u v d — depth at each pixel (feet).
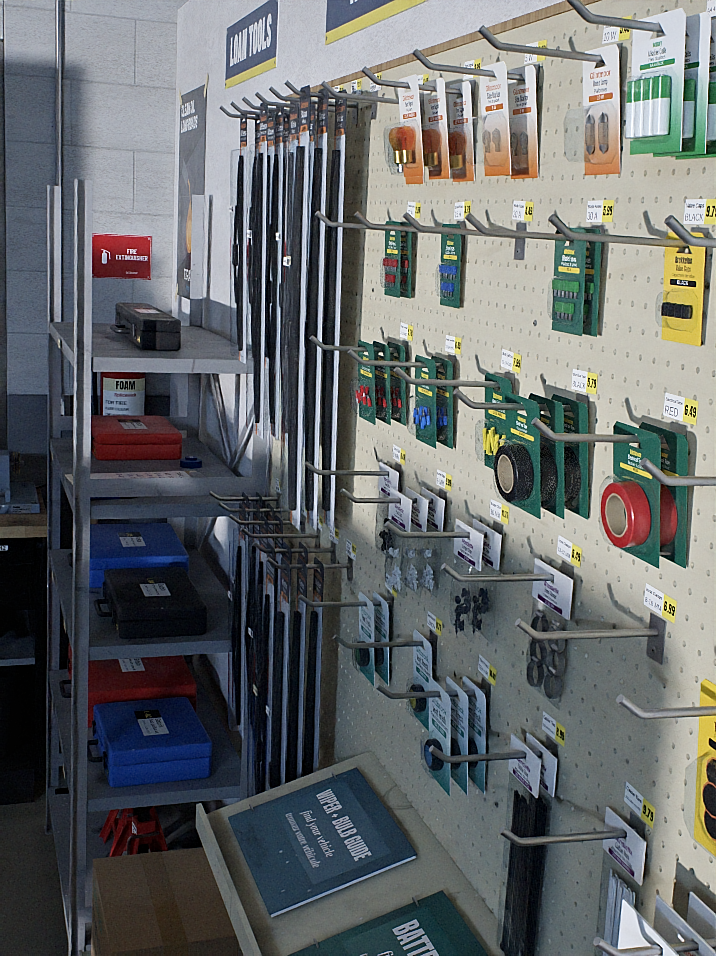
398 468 6.226
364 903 5.442
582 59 4.100
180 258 12.858
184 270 12.628
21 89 12.592
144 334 9.045
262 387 7.659
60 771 13.215
